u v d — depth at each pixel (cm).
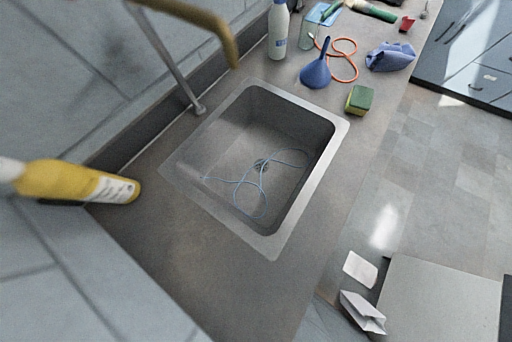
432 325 63.4
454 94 156.4
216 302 28.2
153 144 41.1
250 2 46.4
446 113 152.7
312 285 28.9
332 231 32.4
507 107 138.5
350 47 55.0
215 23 16.0
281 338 26.2
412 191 124.2
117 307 21.8
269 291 28.7
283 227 32.6
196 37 38.3
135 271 29.0
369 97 41.9
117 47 27.4
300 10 63.7
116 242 32.3
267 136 61.7
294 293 28.5
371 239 111.6
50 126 25.7
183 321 26.1
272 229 40.7
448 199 121.3
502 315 49.9
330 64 51.8
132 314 22.2
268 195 52.8
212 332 26.7
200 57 42.1
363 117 43.3
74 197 24.9
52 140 26.7
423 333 64.5
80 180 24.5
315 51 54.5
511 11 102.1
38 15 19.8
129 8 21.9
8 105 21.4
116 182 30.5
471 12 110.7
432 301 67.8
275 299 28.2
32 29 19.9
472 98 151.2
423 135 143.6
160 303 26.4
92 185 26.2
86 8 22.5
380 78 48.9
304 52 54.4
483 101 144.3
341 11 63.8
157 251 31.5
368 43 55.6
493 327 50.1
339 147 39.9
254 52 54.8
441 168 131.1
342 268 105.2
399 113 153.6
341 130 41.6
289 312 27.5
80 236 28.2
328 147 39.7
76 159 31.0
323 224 32.9
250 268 30.1
